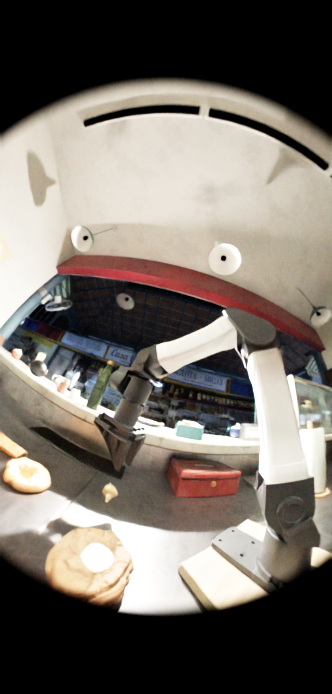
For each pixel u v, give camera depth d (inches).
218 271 34.80
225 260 31.18
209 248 45.47
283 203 18.72
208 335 10.17
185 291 50.24
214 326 10.31
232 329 9.01
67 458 9.05
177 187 26.64
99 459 12.00
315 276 32.84
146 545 2.26
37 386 12.35
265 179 14.96
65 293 74.23
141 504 6.17
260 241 34.79
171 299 419.09
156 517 4.85
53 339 178.56
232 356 505.11
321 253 23.97
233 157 12.69
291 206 18.00
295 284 41.65
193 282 48.70
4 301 27.58
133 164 19.57
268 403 5.28
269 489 2.53
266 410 5.15
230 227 35.01
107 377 17.80
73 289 366.04
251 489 8.83
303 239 24.77
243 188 20.76
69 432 14.78
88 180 23.34
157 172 22.28
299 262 32.90
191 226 39.29
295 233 24.92
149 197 31.30
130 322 497.94
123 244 51.38
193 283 48.21
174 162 18.43
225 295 47.34
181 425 15.10
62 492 4.22
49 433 11.87
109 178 23.90
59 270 50.43
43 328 186.69
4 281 24.74
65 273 51.98
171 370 11.70
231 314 9.27
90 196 29.91
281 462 3.11
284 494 2.03
